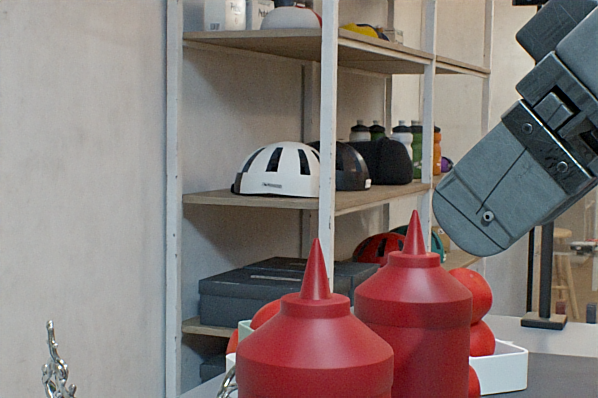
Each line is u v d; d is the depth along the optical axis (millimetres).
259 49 2743
